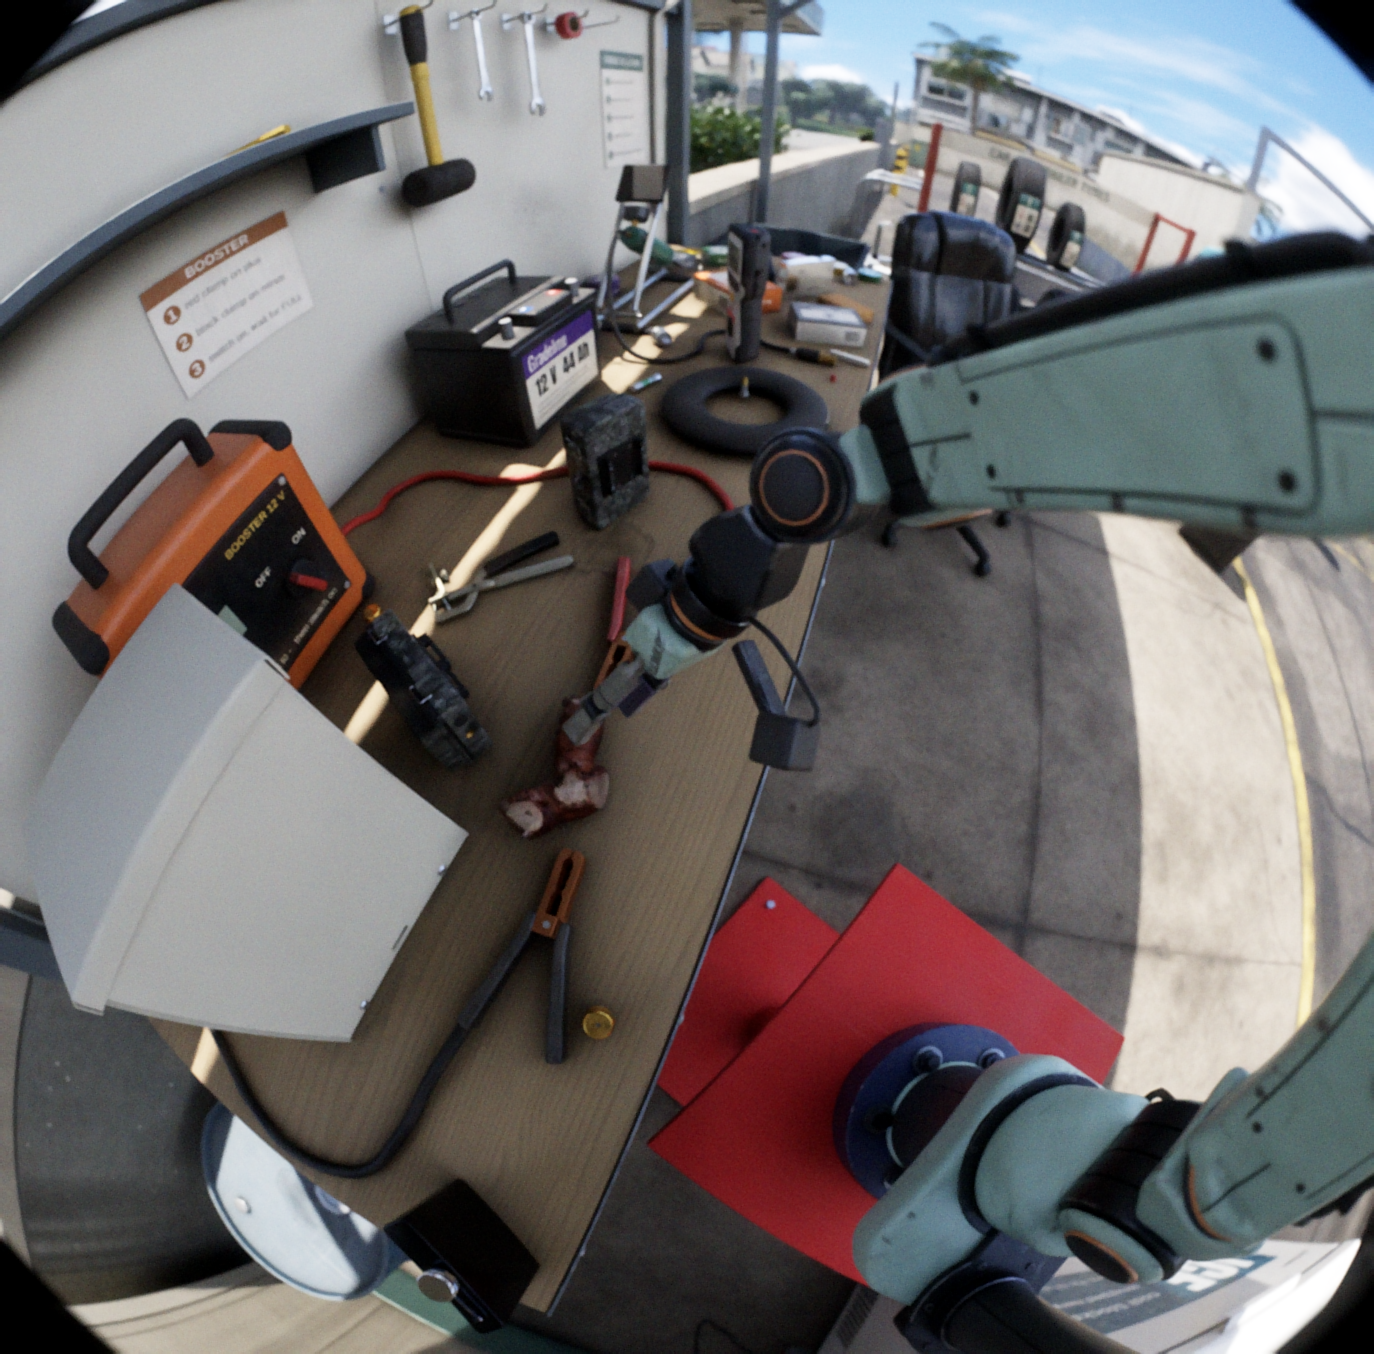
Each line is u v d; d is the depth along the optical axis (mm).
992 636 1630
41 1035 195
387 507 616
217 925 193
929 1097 283
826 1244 272
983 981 400
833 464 193
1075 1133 156
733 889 1224
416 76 324
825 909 1195
